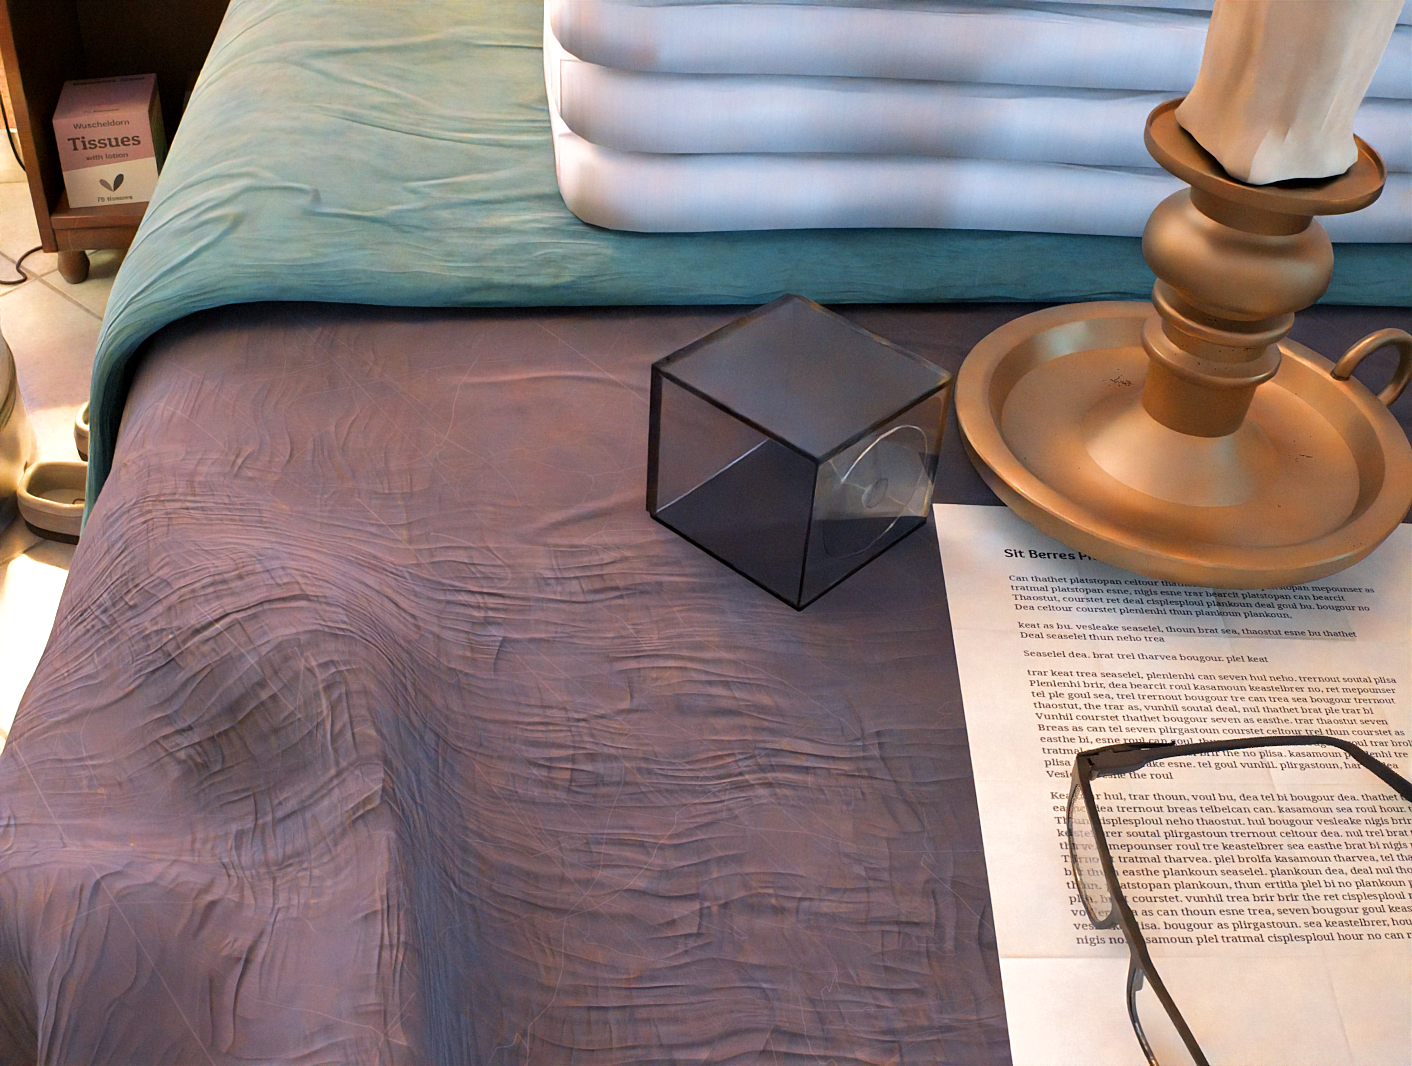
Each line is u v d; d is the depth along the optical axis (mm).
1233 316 583
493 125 841
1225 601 607
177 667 524
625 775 527
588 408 682
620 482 645
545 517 626
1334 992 469
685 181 738
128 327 724
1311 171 534
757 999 462
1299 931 488
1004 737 548
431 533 615
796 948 478
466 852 487
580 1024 452
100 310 1855
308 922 436
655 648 574
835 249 763
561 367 705
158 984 402
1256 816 524
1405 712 564
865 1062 448
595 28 696
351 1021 393
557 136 771
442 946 444
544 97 870
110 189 1829
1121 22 703
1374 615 604
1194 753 514
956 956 478
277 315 727
